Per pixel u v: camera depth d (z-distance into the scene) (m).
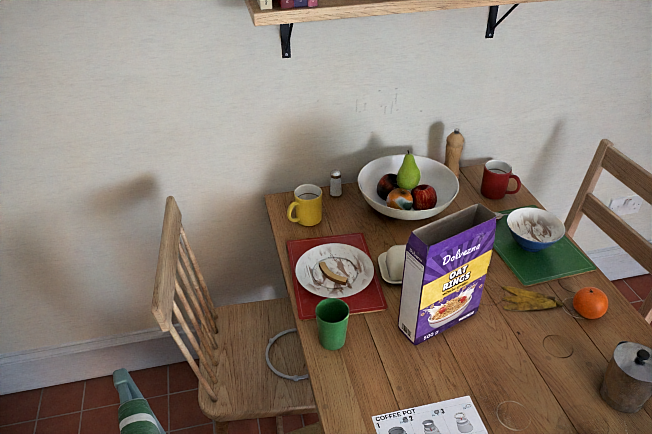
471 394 1.146
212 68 1.490
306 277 1.398
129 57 1.423
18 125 1.463
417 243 1.097
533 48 1.676
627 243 1.648
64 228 1.683
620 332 1.269
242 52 1.482
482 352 1.230
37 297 1.816
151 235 1.771
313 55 1.533
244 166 1.696
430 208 1.578
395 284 1.401
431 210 1.490
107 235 1.733
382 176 1.700
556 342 1.249
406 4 1.297
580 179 2.056
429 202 1.566
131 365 2.077
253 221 1.829
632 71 1.812
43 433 1.901
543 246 1.427
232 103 1.563
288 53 1.508
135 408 0.978
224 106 1.563
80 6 1.325
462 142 1.673
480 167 1.821
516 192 1.648
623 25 1.699
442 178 1.661
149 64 1.446
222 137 1.620
